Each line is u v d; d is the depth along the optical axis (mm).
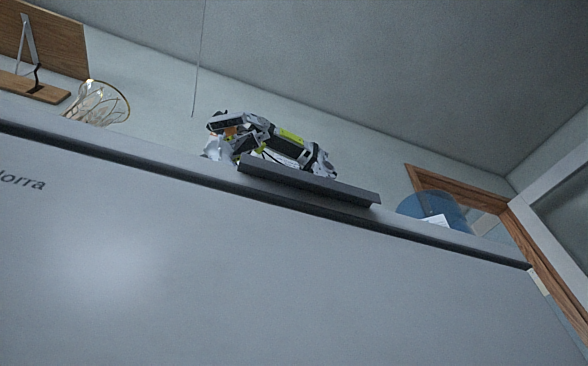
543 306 473
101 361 220
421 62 1863
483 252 512
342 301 337
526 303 462
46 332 220
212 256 316
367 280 374
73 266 258
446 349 344
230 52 1813
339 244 400
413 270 419
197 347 250
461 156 2374
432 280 419
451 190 2054
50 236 268
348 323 320
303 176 415
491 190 2229
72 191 307
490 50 1818
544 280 1816
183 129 1368
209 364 244
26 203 281
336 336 304
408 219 497
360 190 444
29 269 244
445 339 354
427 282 412
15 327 216
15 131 337
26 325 219
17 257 247
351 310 333
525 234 2004
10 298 226
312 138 1761
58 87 1251
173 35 1744
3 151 310
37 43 1229
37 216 276
